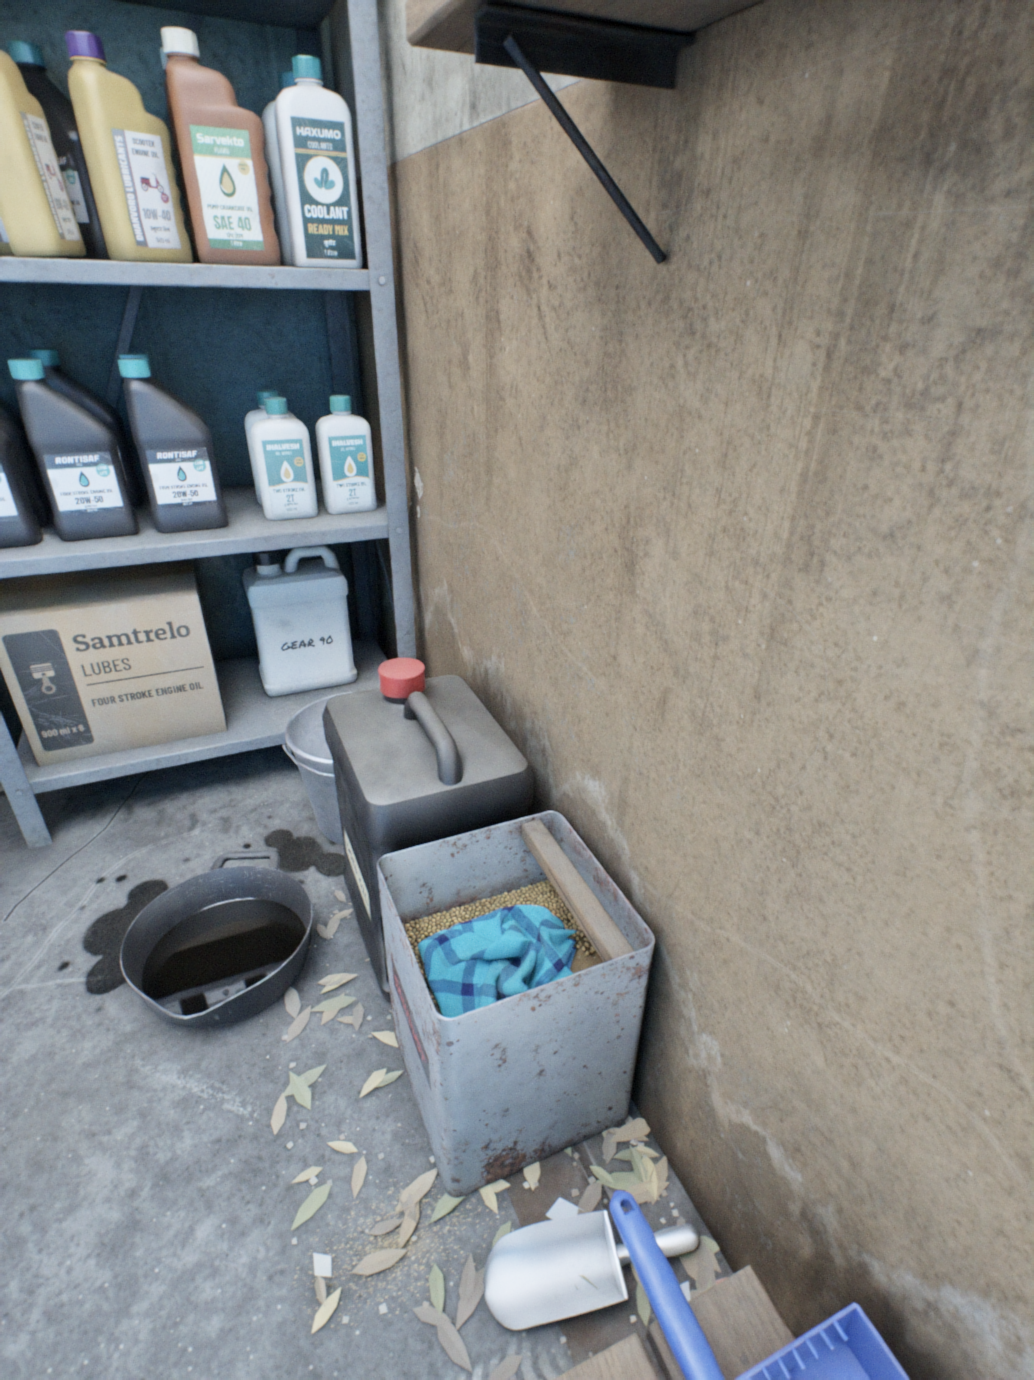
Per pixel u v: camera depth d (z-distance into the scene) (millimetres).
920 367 373
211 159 986
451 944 834
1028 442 333
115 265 944
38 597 1188
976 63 325
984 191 331
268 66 1188
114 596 1198
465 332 913
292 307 1353
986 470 353
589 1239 749
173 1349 680
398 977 814
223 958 1045
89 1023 968
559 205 658
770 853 556
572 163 627
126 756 1273
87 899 1157
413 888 859
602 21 452
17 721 1497
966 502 364
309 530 1200
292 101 988
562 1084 764
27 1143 836
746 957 611
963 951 416
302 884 1193
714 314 502
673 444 570
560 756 891
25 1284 722
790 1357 507
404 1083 902
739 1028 642
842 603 447
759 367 473
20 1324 695
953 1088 441
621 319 603
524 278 744
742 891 598
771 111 429
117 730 1266
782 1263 651
